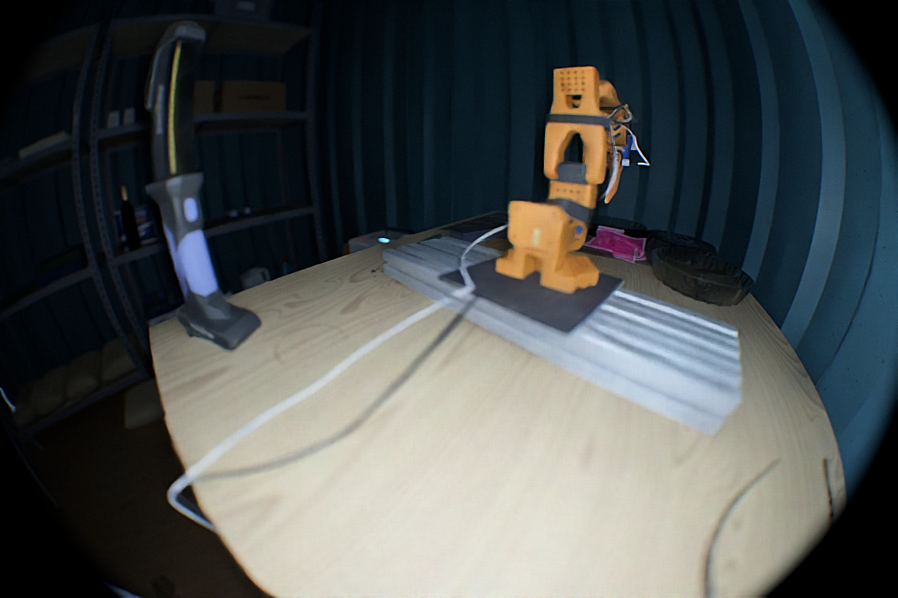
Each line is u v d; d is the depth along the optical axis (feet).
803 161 0.602
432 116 4.105
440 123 4.094
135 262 3.305
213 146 4.149
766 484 0.177
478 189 4.092
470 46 3.204
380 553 0.257
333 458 0.433
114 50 1.274
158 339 0.700
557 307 0.724
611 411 0.525
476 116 3.643
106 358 2.234
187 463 0.324
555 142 0.923
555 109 0.874
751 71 0.895
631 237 1.866
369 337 0.843
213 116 2.950
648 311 0.714
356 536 0.283
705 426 0.388
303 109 5.412
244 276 4.605
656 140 2.446
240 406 0.518
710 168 2.094
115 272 2.228
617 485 0.343
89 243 1.797
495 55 3.184
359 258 1.579
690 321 0.635
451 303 0.996
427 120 4.118
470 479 0.404
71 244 1.982
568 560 0.224
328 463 0.420
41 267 1.082
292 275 1.328
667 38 1.779
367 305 1.044
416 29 3.497
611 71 2.452
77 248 1.701
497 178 3.917
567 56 2.685
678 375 0.446
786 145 0.820
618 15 2.027
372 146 4.897
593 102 0.772
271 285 1.205
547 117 0.908
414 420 0.543
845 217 0.345
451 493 0.376
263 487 0.337
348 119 5.017
